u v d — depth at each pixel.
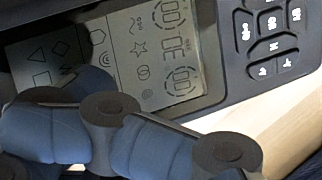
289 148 0.360
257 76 0.285
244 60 0.280
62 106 0.205
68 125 0.201
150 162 0.195
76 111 0.203
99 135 0.200
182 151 0.194
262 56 0.281
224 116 0.333
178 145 0.196
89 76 0.236
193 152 0.193
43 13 0.237
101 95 0.210
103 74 0.239
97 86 0.235
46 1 0.237
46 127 0.200
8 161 0.197
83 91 0.231
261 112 0.341
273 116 0.346
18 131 0.198
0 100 0.246
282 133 0.353
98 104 0.206
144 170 0.196
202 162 0.190
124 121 0.201
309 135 0.361
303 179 0.364
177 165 0.193
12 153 0.200
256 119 0.342
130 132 0.199
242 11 0.268
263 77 0.286
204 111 0.284
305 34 0.286
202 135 0.201
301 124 0.356
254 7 0.269
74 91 0.229
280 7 0.278
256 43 0.278
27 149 0.199
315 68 0.297
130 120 0.201
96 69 0.240
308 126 0.358
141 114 0.205
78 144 0.201
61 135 0.200
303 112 0.352
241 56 0.279
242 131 0.342
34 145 0.199
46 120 0.200
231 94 0.285
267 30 0.276
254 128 0.344
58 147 0.200
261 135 0.348
